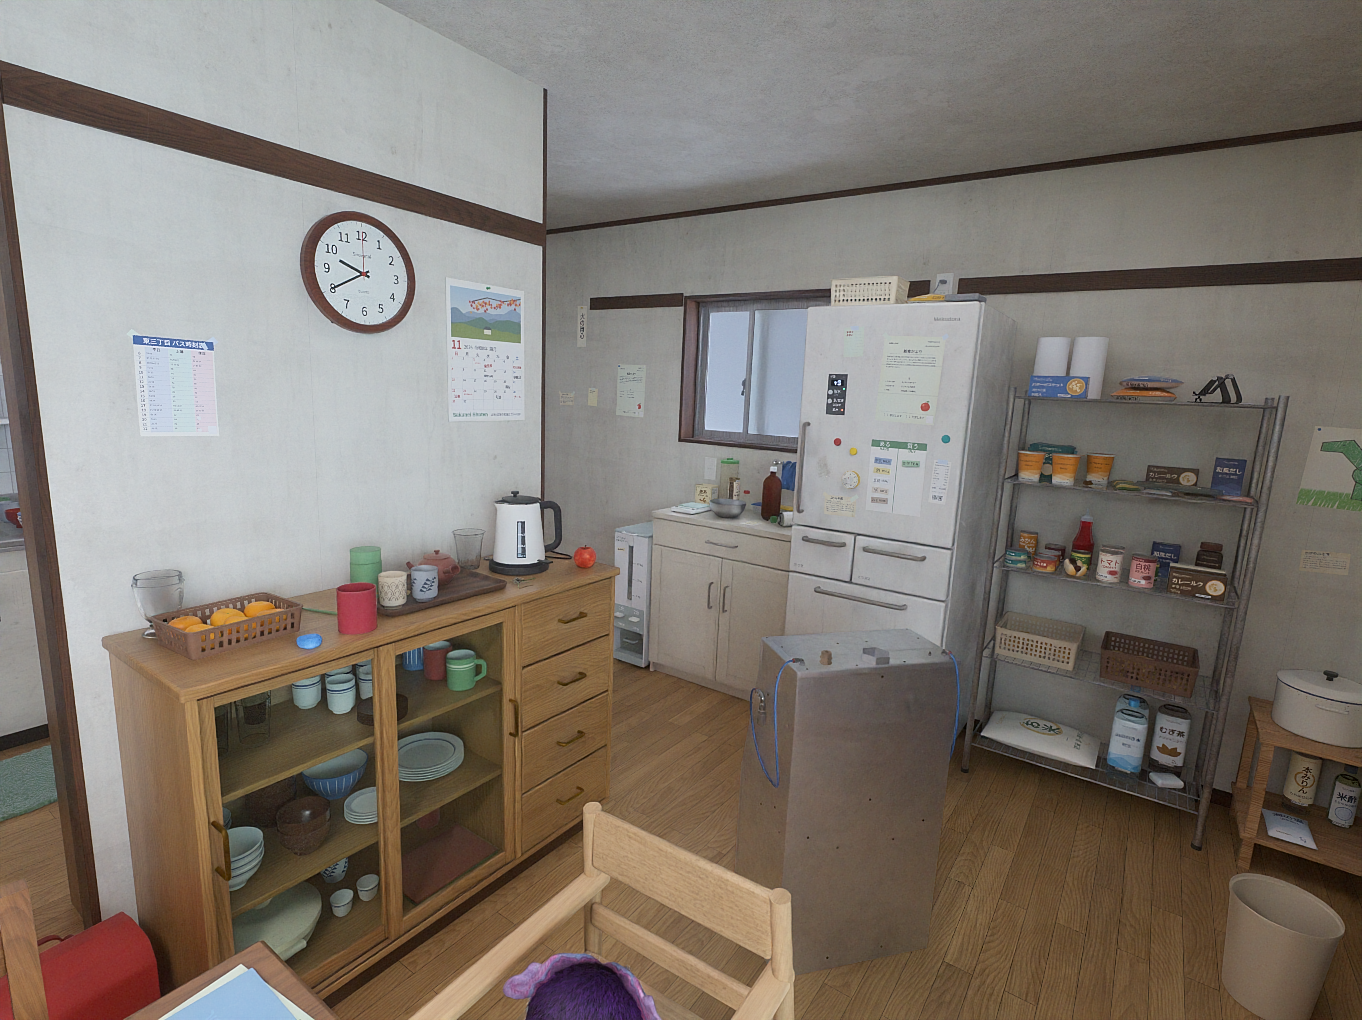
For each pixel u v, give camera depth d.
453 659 1.910
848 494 2.569
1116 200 2.568
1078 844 2.333
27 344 1.292
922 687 1.698
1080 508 2.758
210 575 1.602
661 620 3.502
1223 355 2.444
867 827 1.730
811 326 2.573
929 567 2.430
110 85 1.340
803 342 3.477
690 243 3.652
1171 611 2.624
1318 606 2.379
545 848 2.149
